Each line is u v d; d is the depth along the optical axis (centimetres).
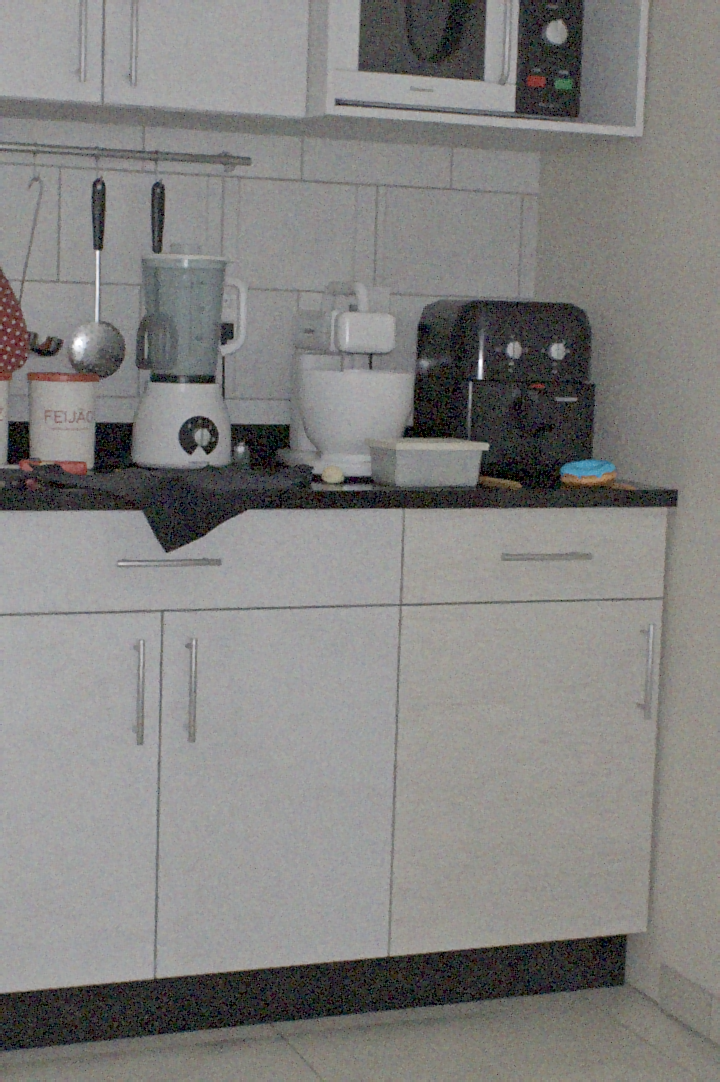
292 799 316.5
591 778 336.1
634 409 348.6
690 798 332.2
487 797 329.3
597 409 361.4
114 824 306.2
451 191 376.1
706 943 327.9
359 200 369.6
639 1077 308.9
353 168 368.4
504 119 332.6
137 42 314.0
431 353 355.1
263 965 318.0
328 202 367.4
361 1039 321.5
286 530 310.9
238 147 359.9
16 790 299.9
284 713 314.3
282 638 312.8
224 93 323.8
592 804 336.8
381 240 372.0
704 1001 326.8
